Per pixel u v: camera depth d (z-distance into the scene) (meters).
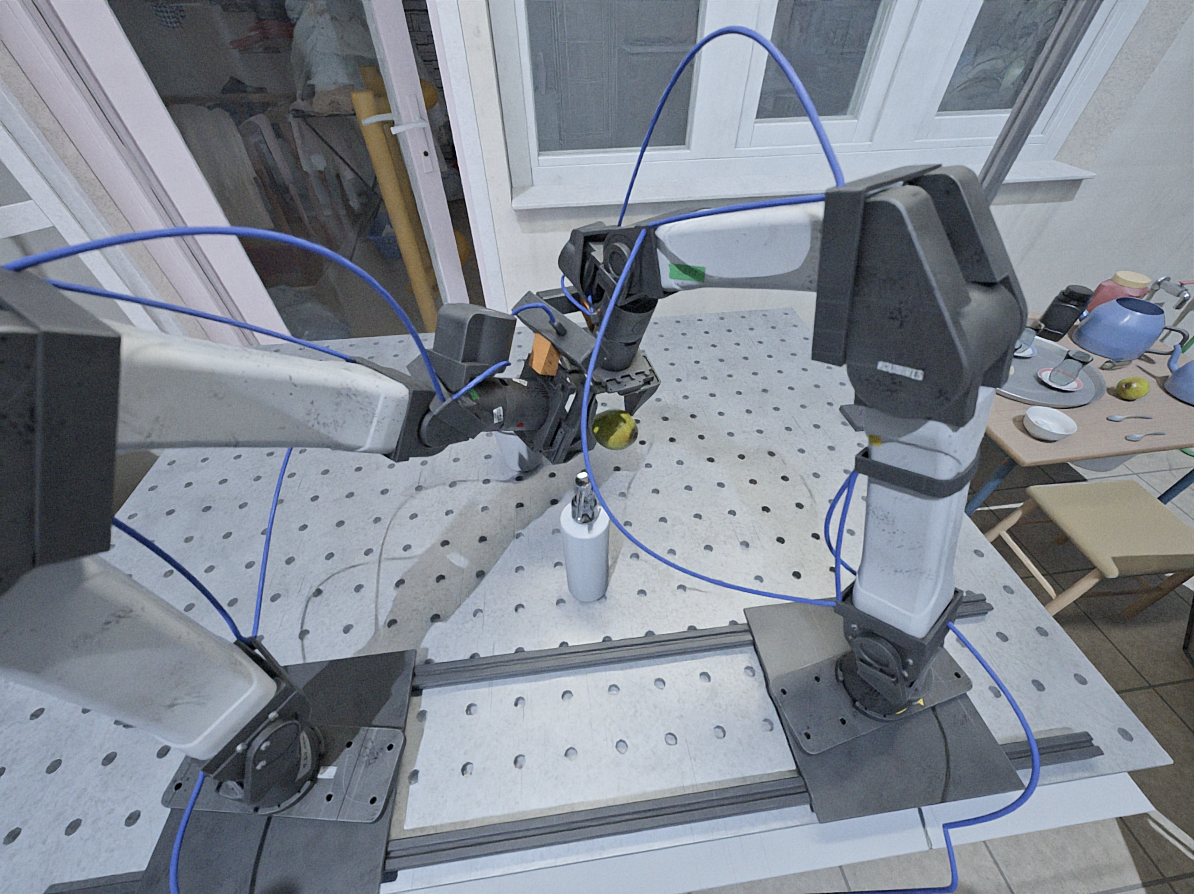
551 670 0.509
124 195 1.114
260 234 0.231
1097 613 1.363
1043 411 1.109
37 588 0.202
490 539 0.639
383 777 0.418
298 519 0.665
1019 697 0.493
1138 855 0.987
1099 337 1.310
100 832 0.420
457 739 0.470
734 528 0.649
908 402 0.267
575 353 0.438
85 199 1.009
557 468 0.731
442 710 0.489
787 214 0.296
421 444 0.378
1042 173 1.241
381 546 0.632
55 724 0.482
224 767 0.322
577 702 0.493
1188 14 1.039
